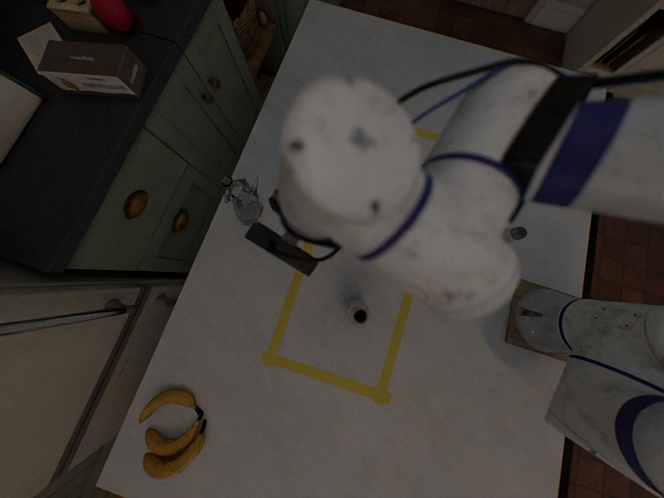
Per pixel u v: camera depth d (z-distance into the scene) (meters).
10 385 0.435
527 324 0.622
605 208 0.163
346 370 0.637
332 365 0.639
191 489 0.582
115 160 0.531
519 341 0.648
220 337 0.649
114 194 0.572
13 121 0.507
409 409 0.622
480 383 0.636
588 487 1.194
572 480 1.199
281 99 0.793
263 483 0.586
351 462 0.597
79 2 0.545
